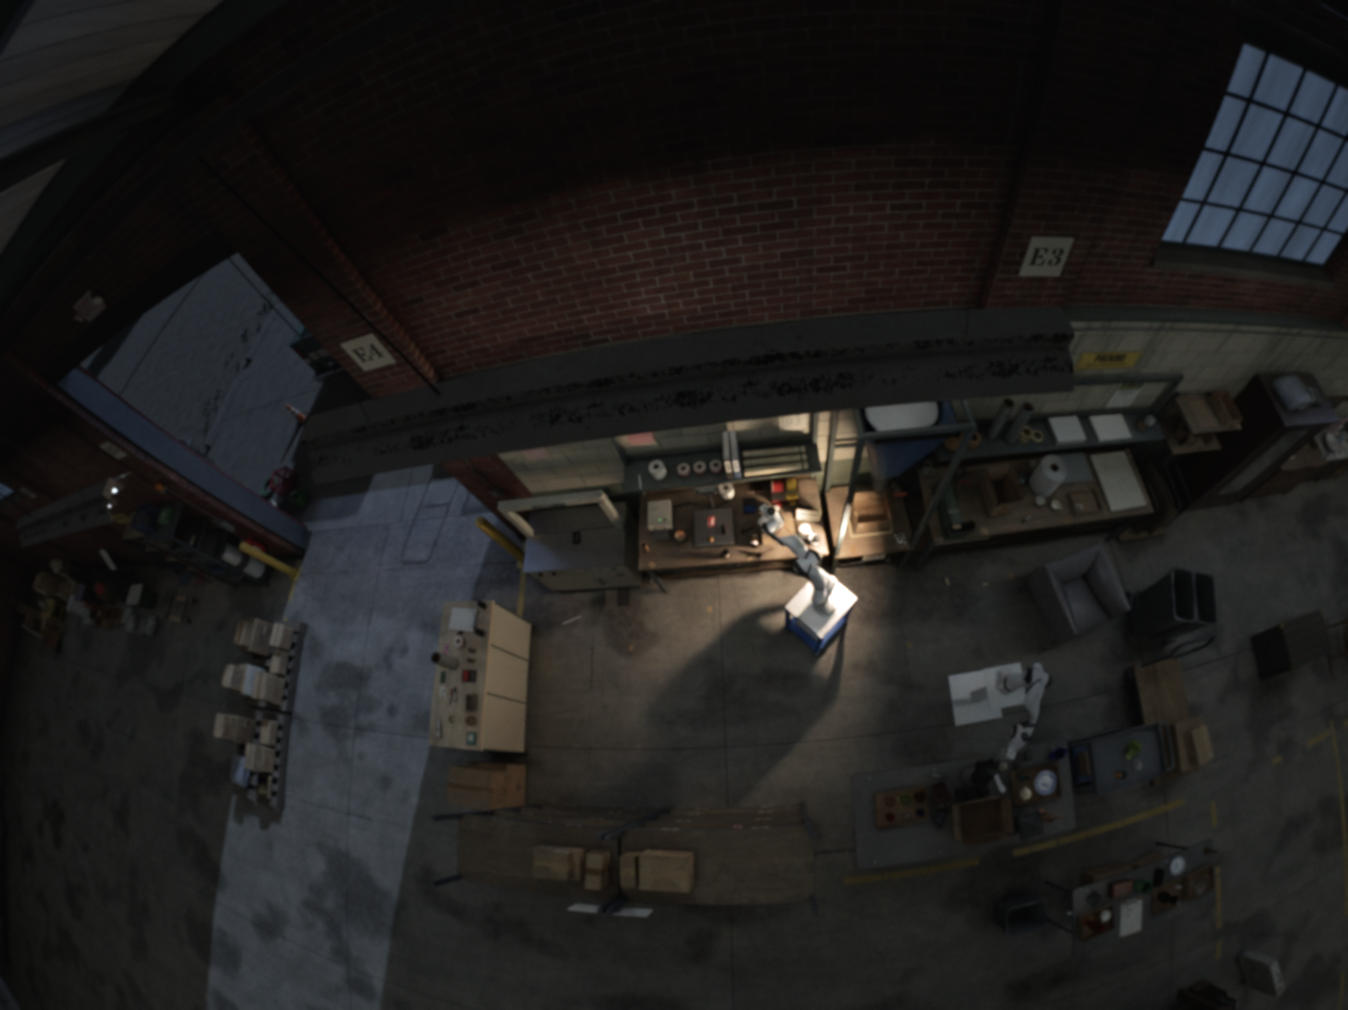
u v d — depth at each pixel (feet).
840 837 12.965
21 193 3.578
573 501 14.116
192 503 16.093
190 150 2.070
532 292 9.606
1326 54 2.714
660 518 14.891
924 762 13.474
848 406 4.306
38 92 1.992
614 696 16.101
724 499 15.444
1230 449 11.763
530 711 16.288
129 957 11.888
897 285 9.529
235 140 5.337
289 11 4.086
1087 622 12.808
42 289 2.459
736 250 8.896
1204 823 10.021
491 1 4.749
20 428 10.578
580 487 15.941
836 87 6.073
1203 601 11.397
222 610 20.765
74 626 23.427
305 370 28.151
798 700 15.074
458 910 13.341
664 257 9.034
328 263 7.939
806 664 15.532
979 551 16.025
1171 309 9.016
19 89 1.653
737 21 5.270
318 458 5.089
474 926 13.038
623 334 10.767
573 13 5.068
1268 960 5.976
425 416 4.780
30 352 7.842
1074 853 11.046
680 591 17.358
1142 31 3.966
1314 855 7.648
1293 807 8.873
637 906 12.903
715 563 14.588
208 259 7.449
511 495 16.268
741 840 9.377
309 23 4.351
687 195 7.857
